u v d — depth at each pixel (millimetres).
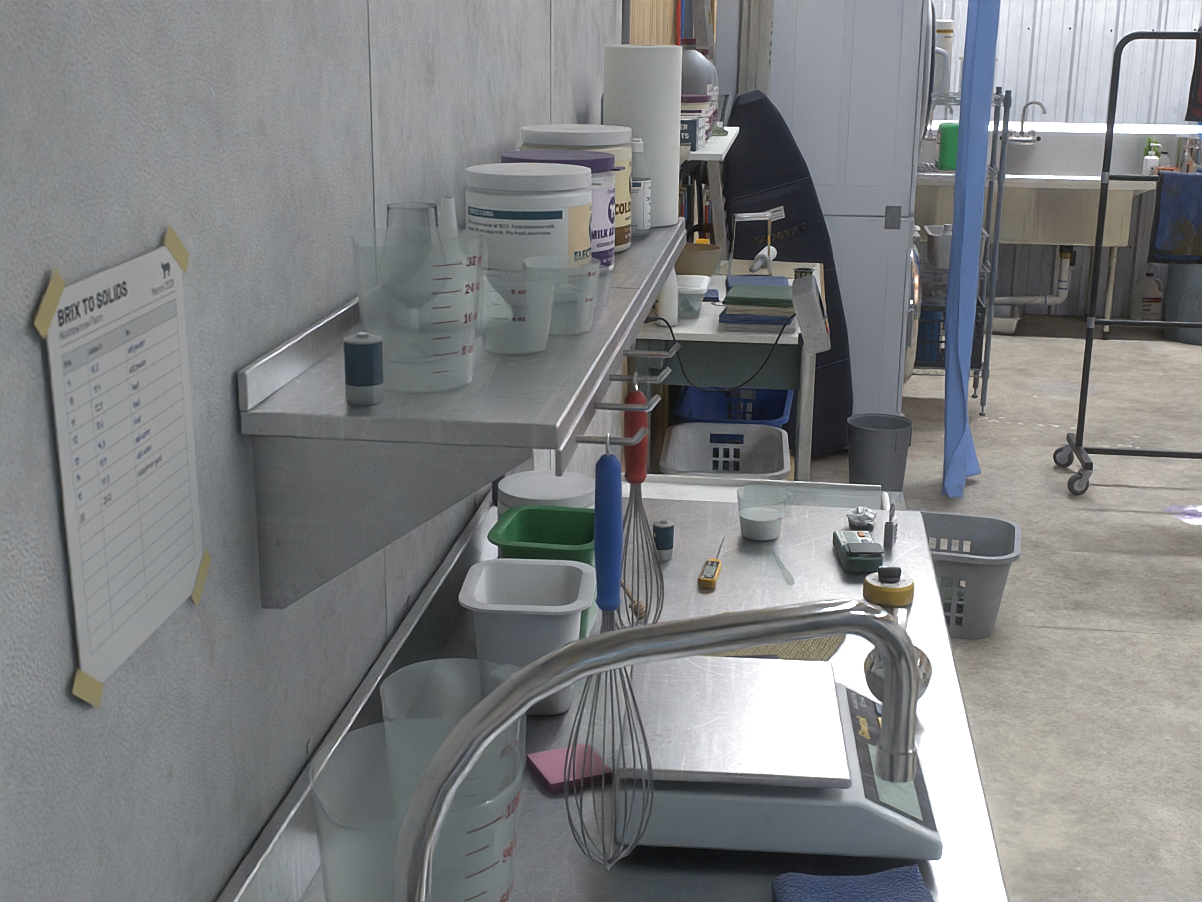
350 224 1615
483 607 1808
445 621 2056
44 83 953
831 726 1625
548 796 1677
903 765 1092
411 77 1839
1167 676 4153
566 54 3010
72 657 1025
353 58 1599
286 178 1408
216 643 1286
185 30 1165
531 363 1489
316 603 1557
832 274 5936
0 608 928
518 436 1275
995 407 6979
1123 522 5411
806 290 3738
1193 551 5124
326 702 1607
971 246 5343
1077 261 9030
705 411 5606
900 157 5871
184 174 1175
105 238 1046
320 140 1502
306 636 1529
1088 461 5668
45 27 951
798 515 2621
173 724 1202
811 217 5846
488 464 1315
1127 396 7202
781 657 2032
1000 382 7454
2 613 931
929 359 6842
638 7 4241
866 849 1532
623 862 1548
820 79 5832
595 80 3442
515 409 1317
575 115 3165
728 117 5919
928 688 1953
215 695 1289
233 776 1341
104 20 1030
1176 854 3272
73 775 1035
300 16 1427
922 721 1862
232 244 1281
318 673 1575
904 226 5939
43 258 961
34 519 965
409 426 1286
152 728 1162
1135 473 5992
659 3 4829
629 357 4418
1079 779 3589
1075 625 4495
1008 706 3965
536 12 2663
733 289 4396
